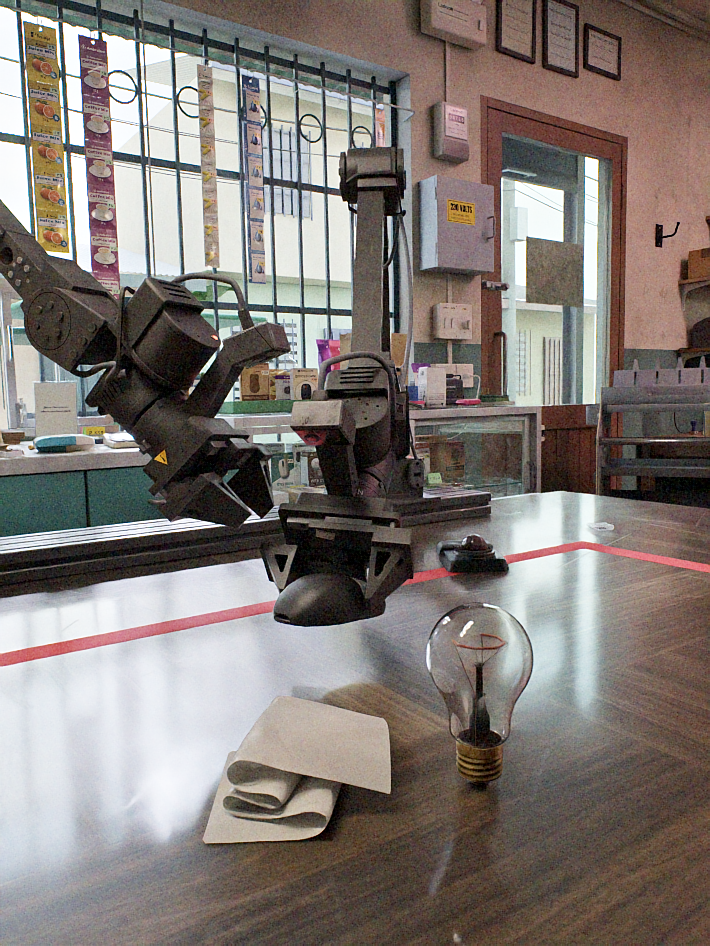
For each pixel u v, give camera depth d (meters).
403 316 2.630
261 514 0.654
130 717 0.521
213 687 0.572
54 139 1.809
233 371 0.606
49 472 1.370
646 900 0.323
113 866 0.354
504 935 0.304
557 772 0.433
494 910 0.319
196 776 0.437
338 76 2.447
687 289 3.479
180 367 0.594
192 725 0.506
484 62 2.685
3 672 0.613
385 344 1.166
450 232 2.528
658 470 2.529
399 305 2.644
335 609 0.569
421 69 2.526
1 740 0.490
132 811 0.402
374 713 0.518
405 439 0.714
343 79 2.459
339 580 0.588
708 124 3.515
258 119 2.113
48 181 1.808
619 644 0.648
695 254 3.392
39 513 1.354
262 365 2.073
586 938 0.301
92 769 0.448
